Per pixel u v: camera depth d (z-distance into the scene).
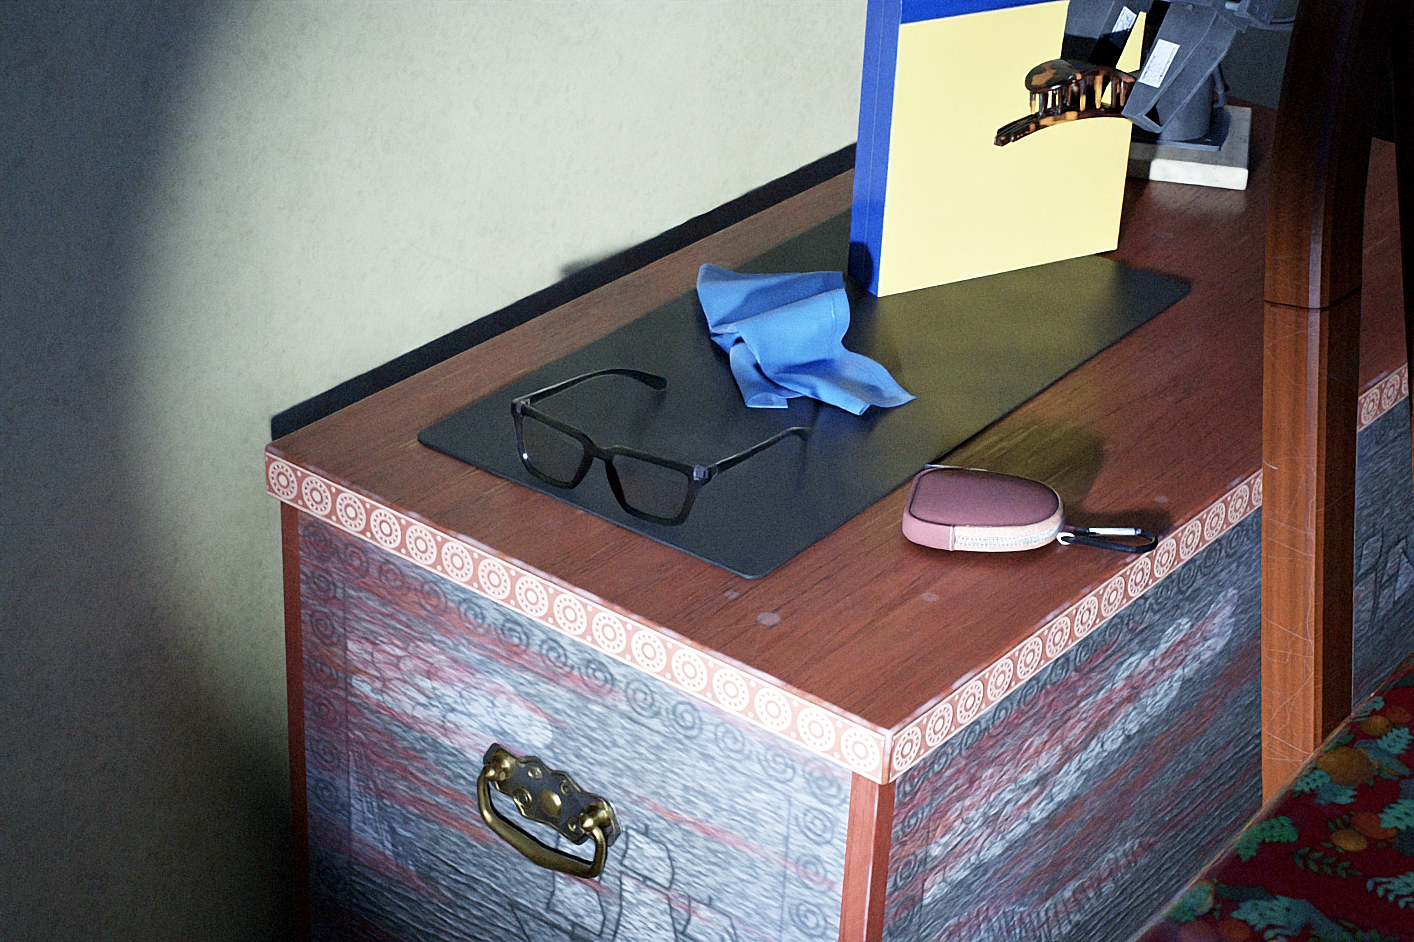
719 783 1.559
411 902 1.782
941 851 1.571
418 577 1.661
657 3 1.935
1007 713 1.580
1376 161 2.179
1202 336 1.885
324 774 1.792
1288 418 1.160
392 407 1.741
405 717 1.717
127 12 1.541
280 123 1.669
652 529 1.617
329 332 1.768
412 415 1.733
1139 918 1.852
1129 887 1.819
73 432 1.613
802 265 1.952
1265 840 0.979
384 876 1.790
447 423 1.720
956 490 1.633
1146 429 1.761
